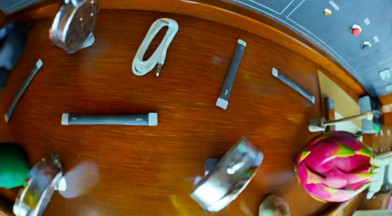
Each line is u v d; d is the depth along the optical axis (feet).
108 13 0.498
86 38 0.440
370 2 0.175
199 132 0.490
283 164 0.542
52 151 0.358
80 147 0.391
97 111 0.427
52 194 0.322
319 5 0.373
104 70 0.455
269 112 0.569
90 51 0.454
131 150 0.431
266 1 0.465
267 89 0.590
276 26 0.576
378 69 0.514
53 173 0.252
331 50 0.621
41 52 0.395
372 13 0.211
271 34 0.613
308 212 0.535
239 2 0.505
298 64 0.687
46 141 0.357
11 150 0.236
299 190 0.541
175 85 0.502
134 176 0.417
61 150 0.370
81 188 0.364
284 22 0.555
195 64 0.534
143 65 0.481
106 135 0.421
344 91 0.827
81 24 0.343
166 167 0.445
